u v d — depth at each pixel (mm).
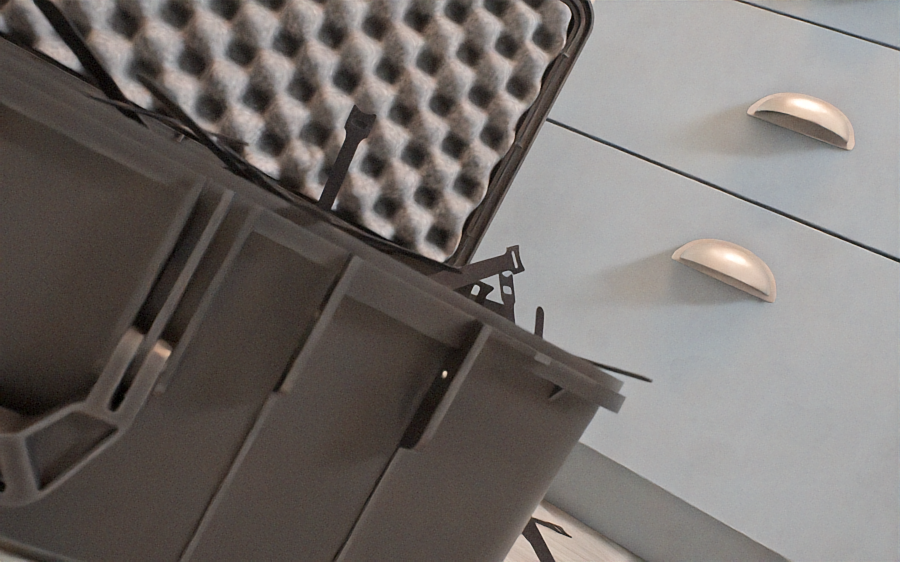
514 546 484
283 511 224
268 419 217
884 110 606
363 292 211
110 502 209
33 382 197
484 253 684
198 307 189
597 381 244
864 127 608
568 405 246
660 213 644
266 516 223
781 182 619
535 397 242
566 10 539
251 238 206
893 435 560
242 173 242
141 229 197
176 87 460
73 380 200
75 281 195
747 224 620
